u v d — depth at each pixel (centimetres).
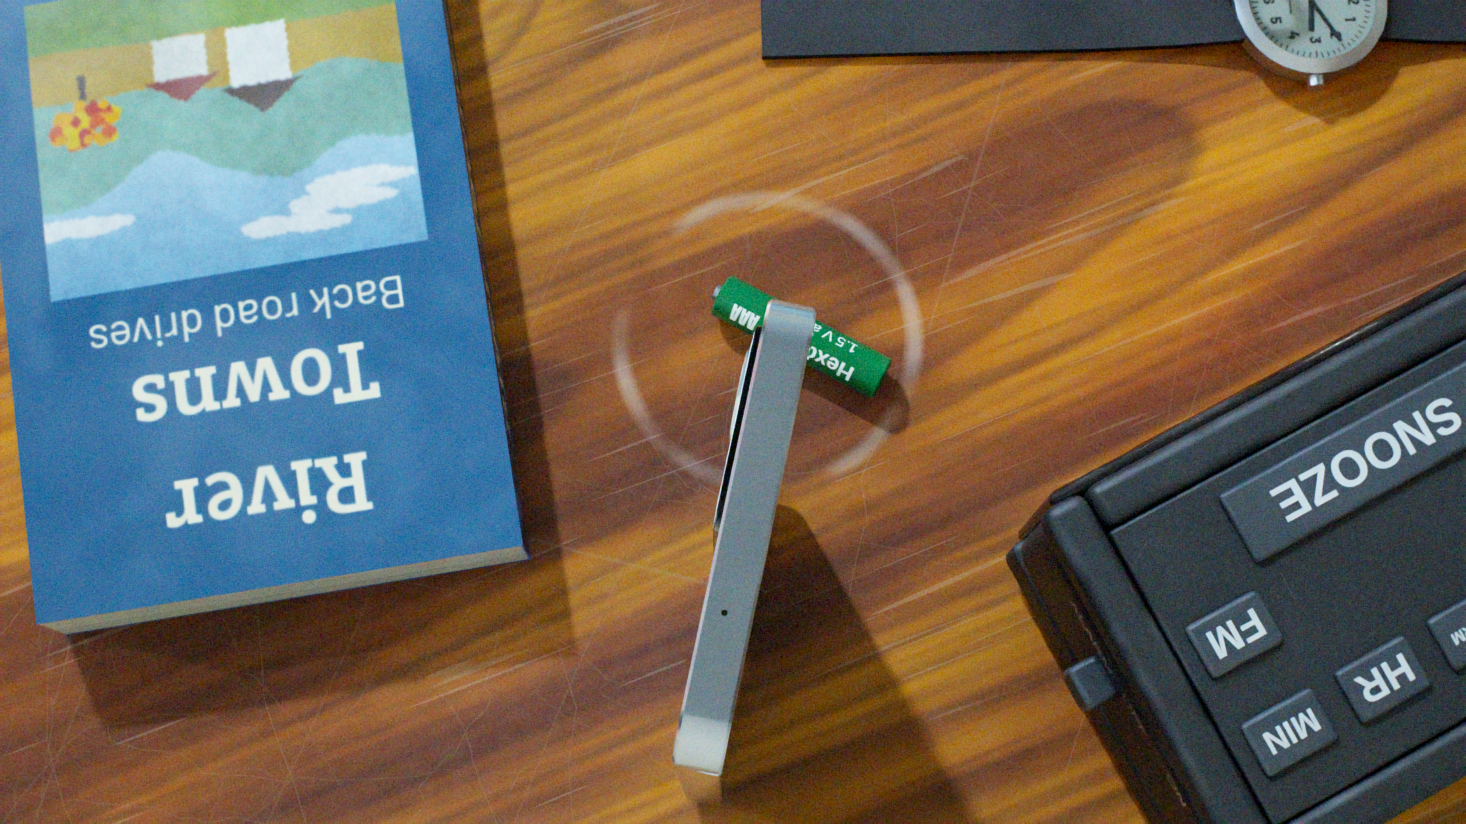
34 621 49.0
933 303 50.8
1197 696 42.3
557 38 52.2
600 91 51.9
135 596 46.9
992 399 50.3
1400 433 43.1
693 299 50.8
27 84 49.5
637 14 52.4
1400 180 51.6
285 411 47.9
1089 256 51.1
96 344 48.2
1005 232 51.2
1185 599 42.5
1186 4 52.1
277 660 48.8
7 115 49.4
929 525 49.7
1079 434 50.2
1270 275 51.0
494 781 48.3
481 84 51.9
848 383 49.7
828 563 49.4
